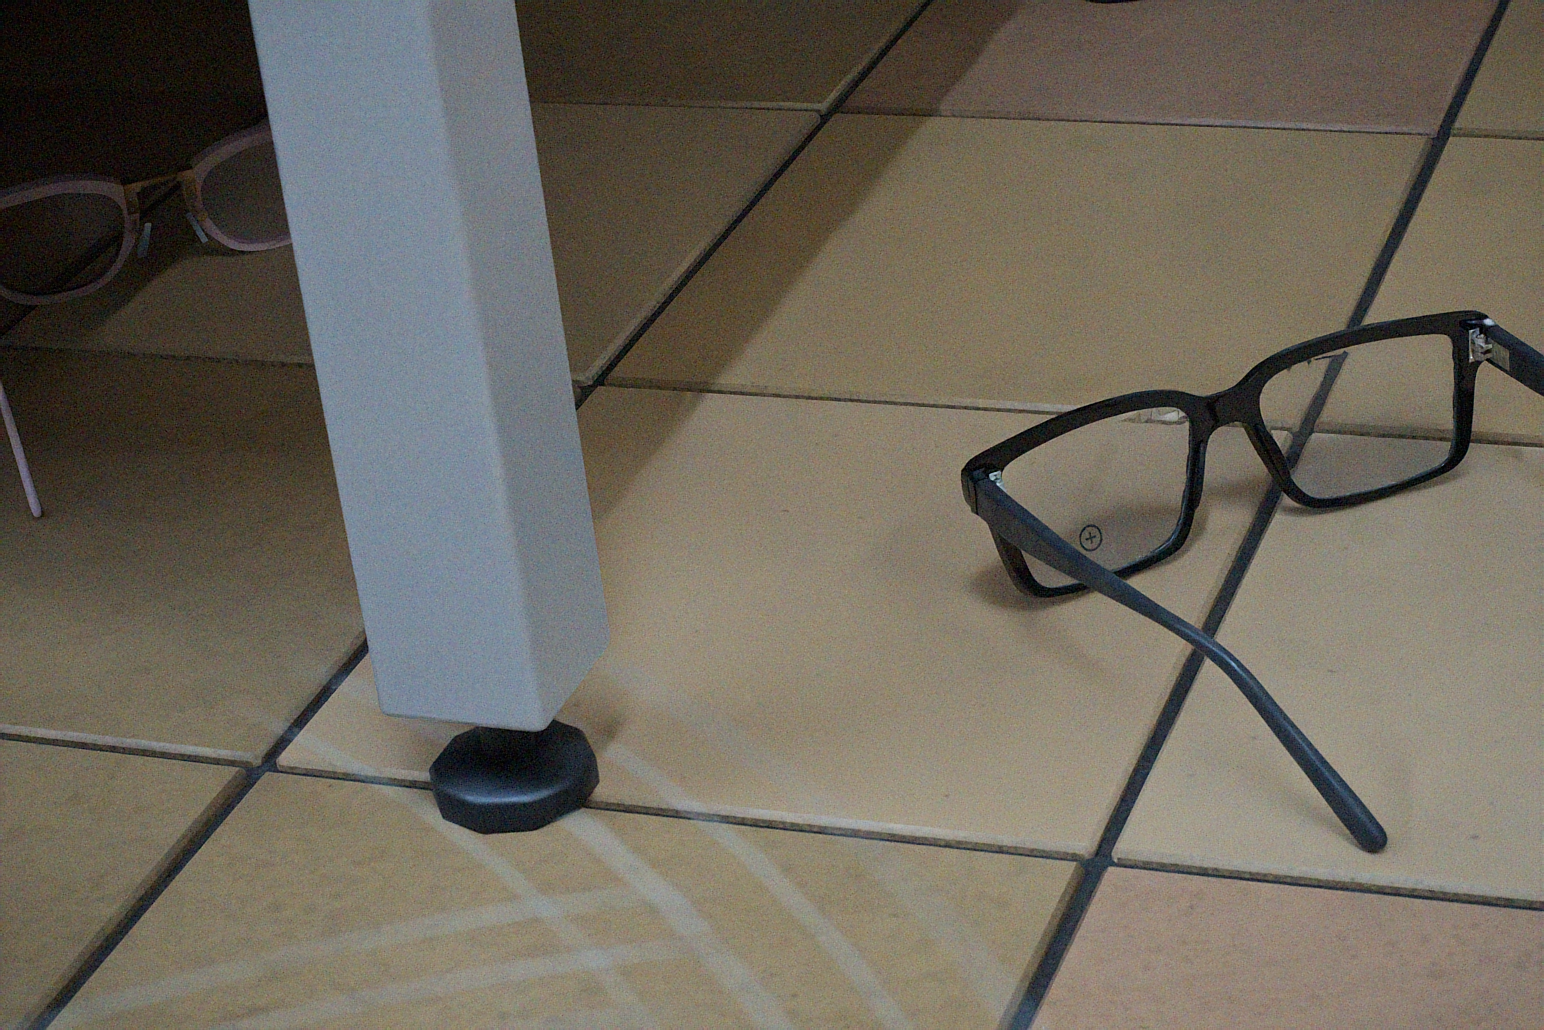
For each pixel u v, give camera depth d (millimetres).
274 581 871
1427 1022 660
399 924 728
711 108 1128
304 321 1011
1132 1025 670
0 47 1266
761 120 1114
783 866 732
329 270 694
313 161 683
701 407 932
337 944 724
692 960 705
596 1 1235
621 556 862
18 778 797
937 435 902
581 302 1002
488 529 712
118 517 912
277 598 862
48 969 726
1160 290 967
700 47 1180
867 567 844
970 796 748
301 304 1023
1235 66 1113
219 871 754
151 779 791
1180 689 784
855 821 745
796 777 763
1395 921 690
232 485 921
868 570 842
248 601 863
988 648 803
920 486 878
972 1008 680
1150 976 684
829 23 1188
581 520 744
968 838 736
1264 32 1138
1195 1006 673
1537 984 666
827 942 706
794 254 1017
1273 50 1122
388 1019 698
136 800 783
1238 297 958
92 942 734
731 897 724
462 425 702
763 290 996
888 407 920
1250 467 868
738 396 936
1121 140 1068
